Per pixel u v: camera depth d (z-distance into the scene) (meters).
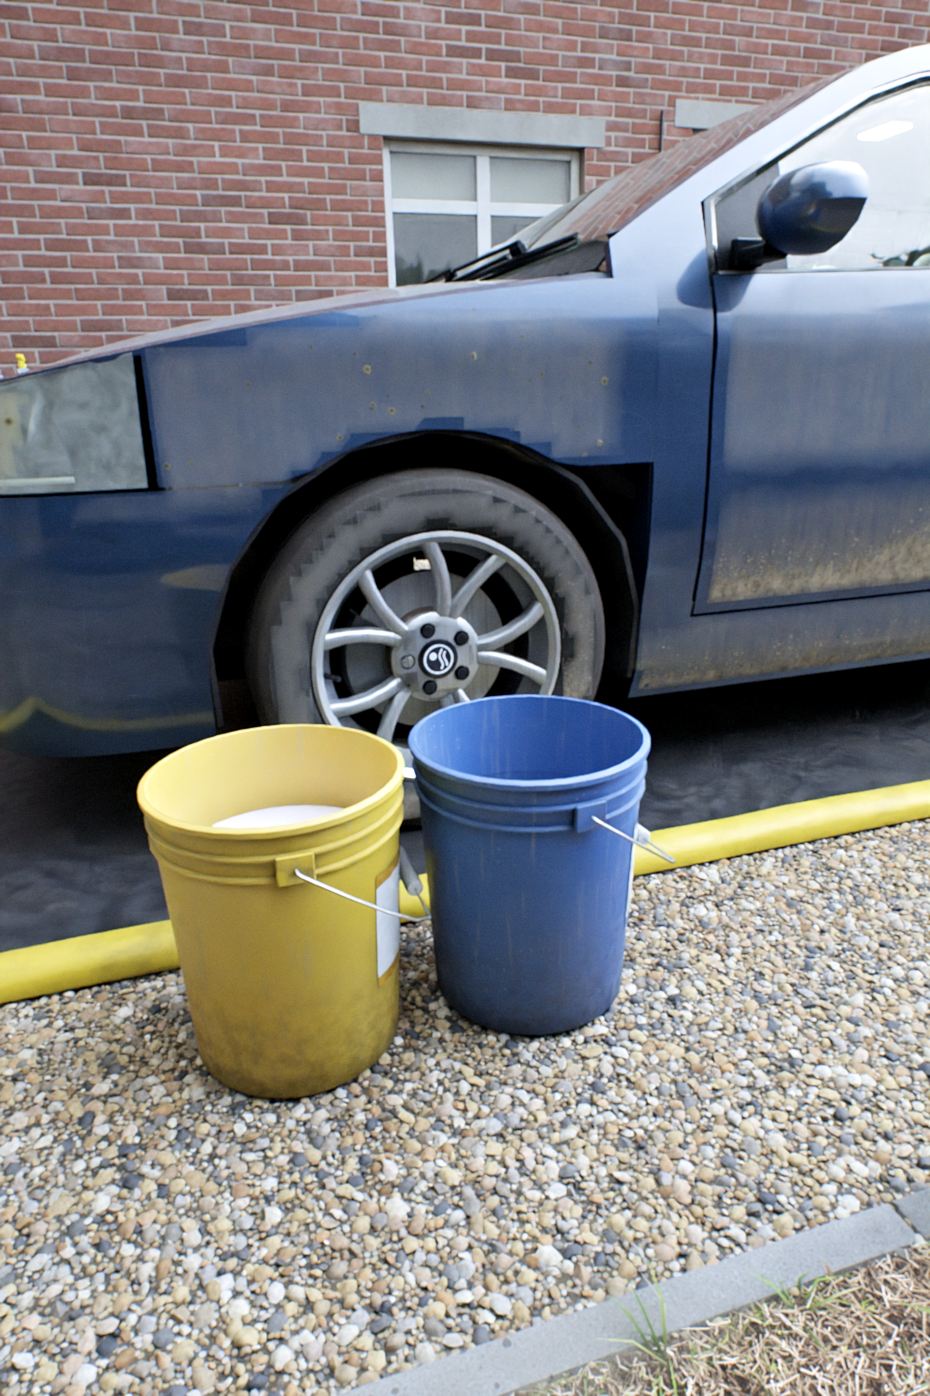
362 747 1.161
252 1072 1.036
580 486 1.547
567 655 1.648
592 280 1.462
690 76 5.135
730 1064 1.088
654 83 5.086
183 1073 1.100
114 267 4.547
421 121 4.773
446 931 1.148
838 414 1.648
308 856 0.923
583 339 1.464
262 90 4.509
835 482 1.688
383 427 1.417
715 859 1.550
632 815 1.100
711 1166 0.948
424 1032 1.157
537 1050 1.121
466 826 1.052
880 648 1.893
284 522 1.752
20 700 1.441
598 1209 0.903
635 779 1.079
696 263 1.514
